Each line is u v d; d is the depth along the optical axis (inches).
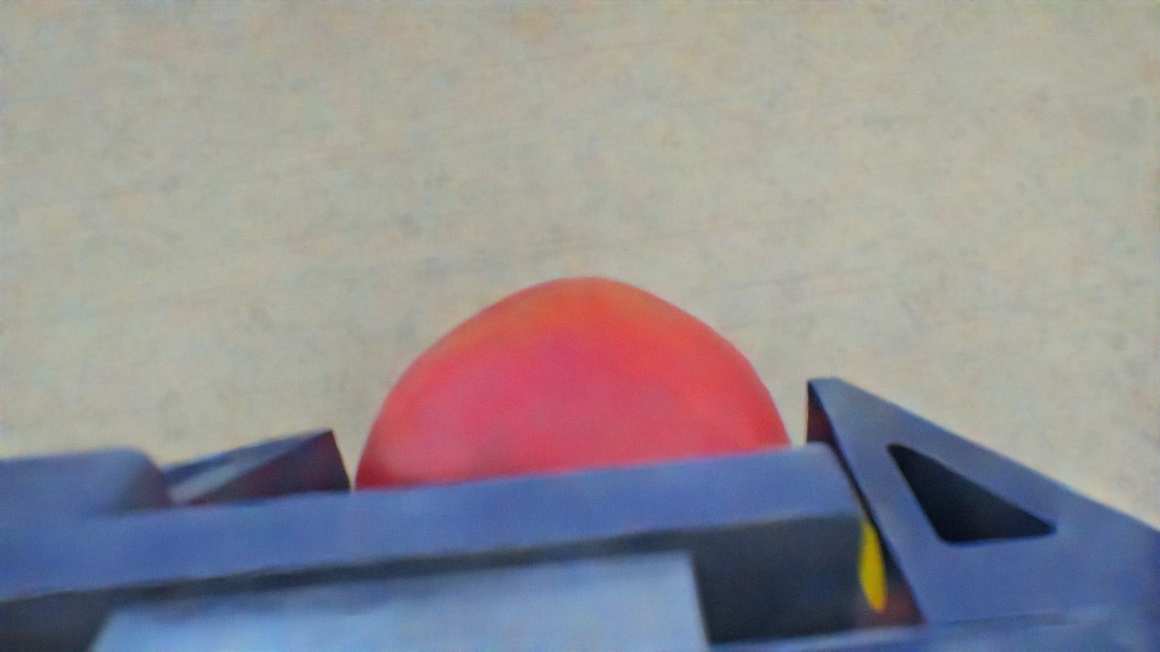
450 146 6.57
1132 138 6.45
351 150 6.59
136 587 2.21
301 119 6.63
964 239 6.38
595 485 2.34
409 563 2.20
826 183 6.46
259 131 6.63
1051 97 6.51
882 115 6.52
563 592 2.15
